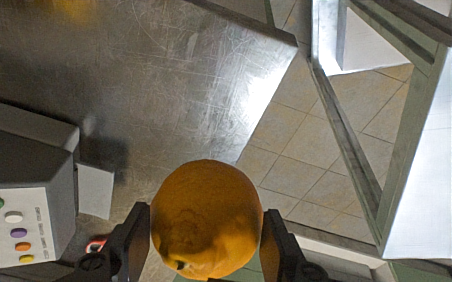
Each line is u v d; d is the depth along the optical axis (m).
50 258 0.403
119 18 0.276
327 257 1.863
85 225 0.541
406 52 0.323
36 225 0.338
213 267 0.124
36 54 0.311
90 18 0.279
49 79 0.330
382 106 1.257
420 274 1.855
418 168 0.343
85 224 0.538
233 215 0.136
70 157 0.330
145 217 0.135
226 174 0.151
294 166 1.553
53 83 0.334
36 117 0.353
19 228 0.331
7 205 0.298
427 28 0.289
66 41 0.297
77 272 0.095
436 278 1.876
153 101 0.336
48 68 0.321
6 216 0.304
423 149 0.323
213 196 0.137
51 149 0.325
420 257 0.470
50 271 0.640
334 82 1.205
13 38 0.301
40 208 0.318
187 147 0.380
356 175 0.594
